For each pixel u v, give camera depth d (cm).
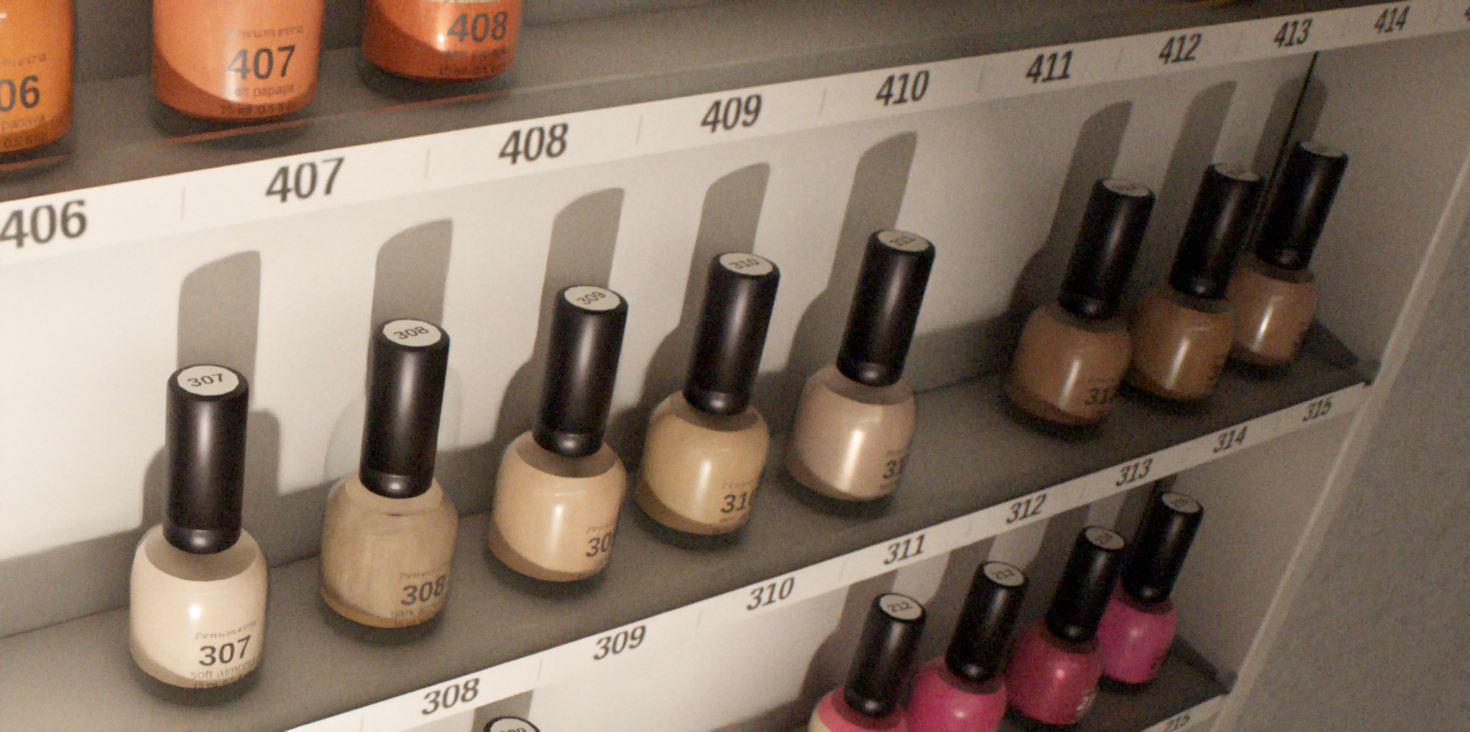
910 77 32.9
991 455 45.4
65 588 38.5
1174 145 48.0
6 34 25.8
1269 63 48.1
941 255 45.8
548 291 40.0
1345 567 73.3
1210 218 44.9
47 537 37.5
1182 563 54.3
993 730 51.8
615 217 39.7
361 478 37.0
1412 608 80.2
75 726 35.7
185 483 33.9
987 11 37.6
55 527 37.5
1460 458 73.3
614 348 36.7
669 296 41.9
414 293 38.3
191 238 35.0
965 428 46.8
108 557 38.6
